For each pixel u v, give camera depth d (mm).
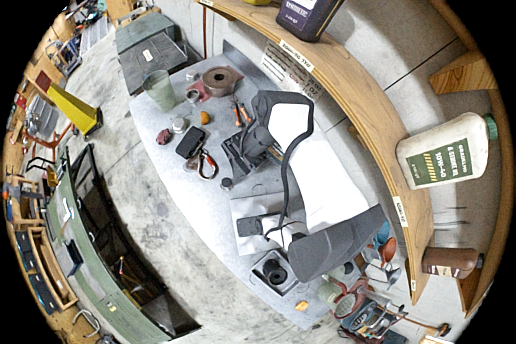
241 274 515
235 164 393
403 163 192
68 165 602
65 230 483
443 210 204
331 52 220
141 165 1278
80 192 986
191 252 1262
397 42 129
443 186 192
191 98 552
